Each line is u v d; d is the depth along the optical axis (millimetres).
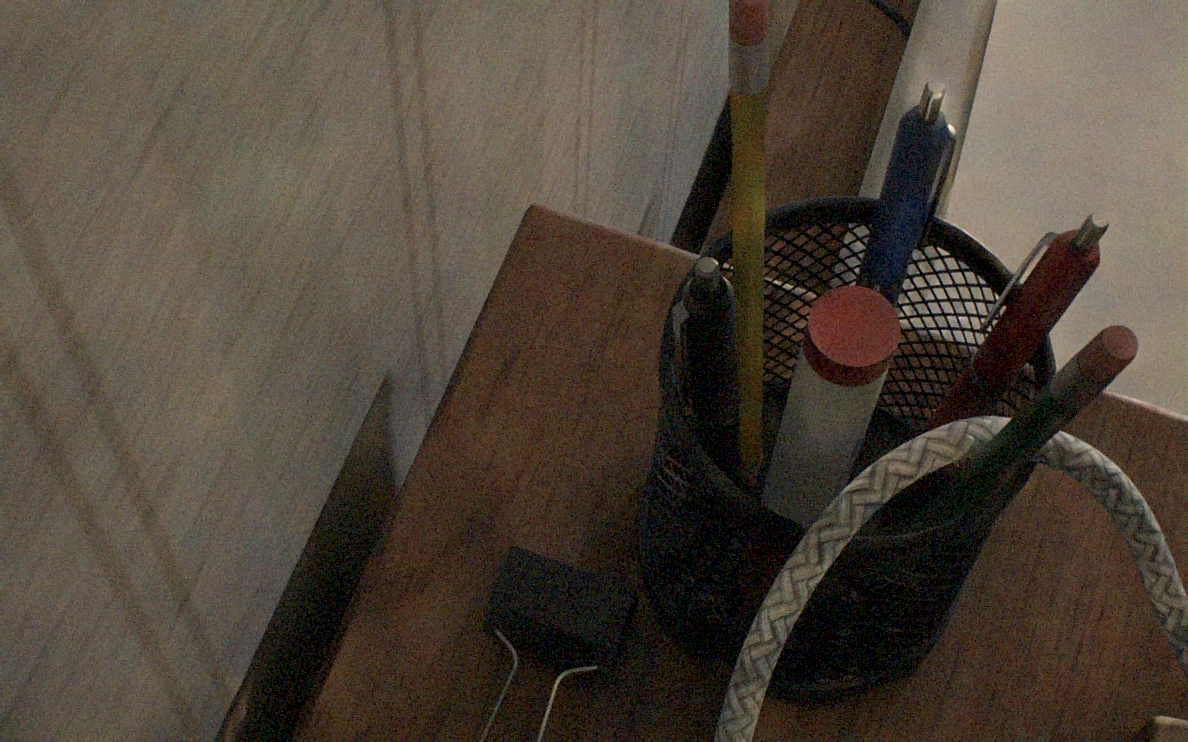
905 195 403
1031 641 484
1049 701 477
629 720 472
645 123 827
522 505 497
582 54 645
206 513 412
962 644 483
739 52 364
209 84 335
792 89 1082
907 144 392
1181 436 511
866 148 1065
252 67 352
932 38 896
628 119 780
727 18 975
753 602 473
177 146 330
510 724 471
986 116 873
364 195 449
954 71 888
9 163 272
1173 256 842
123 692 398
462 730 470
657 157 896
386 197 468
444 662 477
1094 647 484
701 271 362
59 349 310
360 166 438
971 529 394
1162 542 408
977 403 425
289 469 464
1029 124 871
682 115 931
